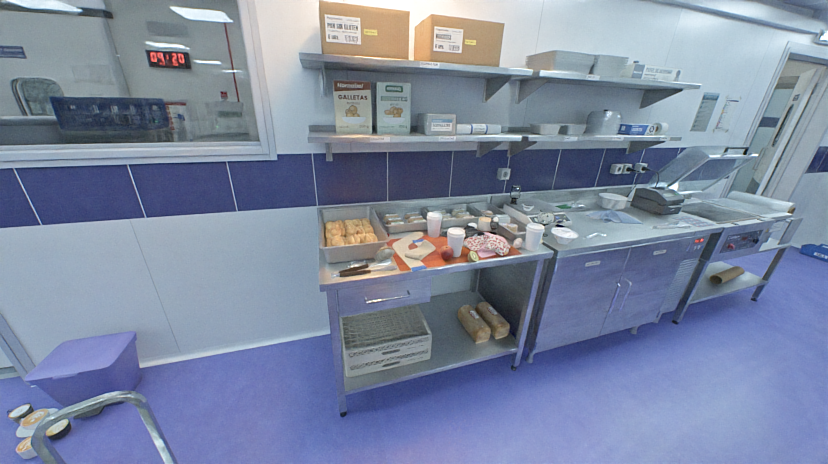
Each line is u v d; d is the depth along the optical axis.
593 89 2.030
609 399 1.679
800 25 2.326
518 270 1.853
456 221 1.747
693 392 1.728
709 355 1.999
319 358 1.908
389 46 1.304
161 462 1.321
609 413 1.600
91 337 1.584
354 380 1.541
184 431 1.453
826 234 3.495
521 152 2.052
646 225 1.883
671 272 1.917
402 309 1.924
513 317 1.949
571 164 2.226
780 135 3.496
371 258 1.375
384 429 1.497
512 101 1.885
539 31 1.762
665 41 2.055
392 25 1.276
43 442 0.828
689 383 1.786
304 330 2.084
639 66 1.826
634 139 1.926
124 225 1.505
